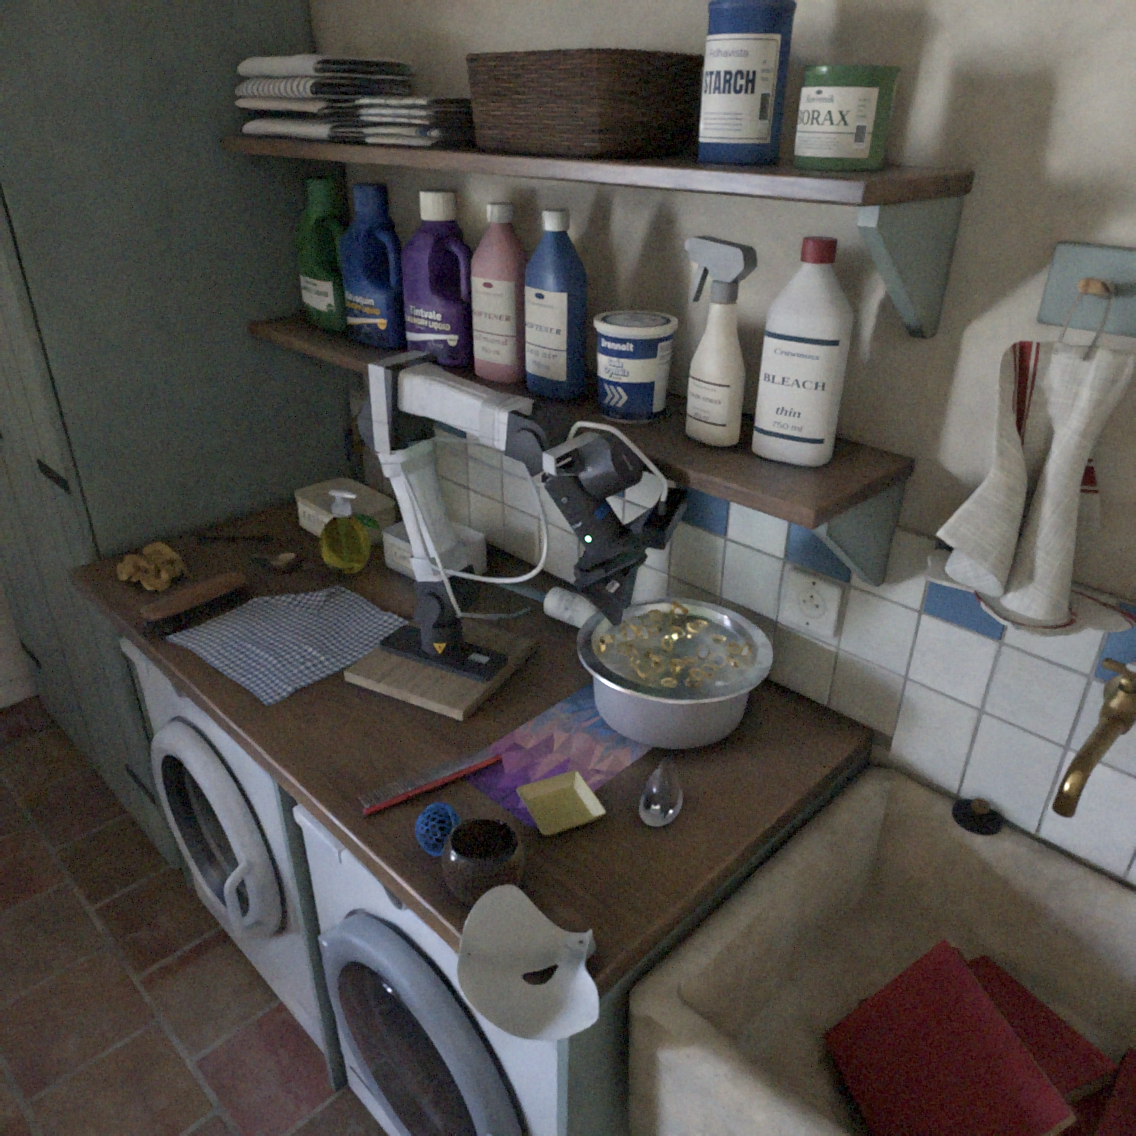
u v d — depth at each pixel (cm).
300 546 173.7
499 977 87.0
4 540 219.9
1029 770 109.6
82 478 161.0
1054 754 106.6
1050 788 108.5
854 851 118.1
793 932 110.6
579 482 107.0
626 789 113.0
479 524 175.6
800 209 107.7
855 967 116.7
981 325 97.3
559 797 110.6
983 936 117.1
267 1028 180.2
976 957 118.2
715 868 101.4
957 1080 93.1
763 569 128.8
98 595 155.5
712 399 107.3
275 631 145.4
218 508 182.1
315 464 195.0
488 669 131.6
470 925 89.8
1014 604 94.7
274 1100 167.2
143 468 168.3
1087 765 86.7
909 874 122.5
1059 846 111.2
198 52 151.0
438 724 124.3
